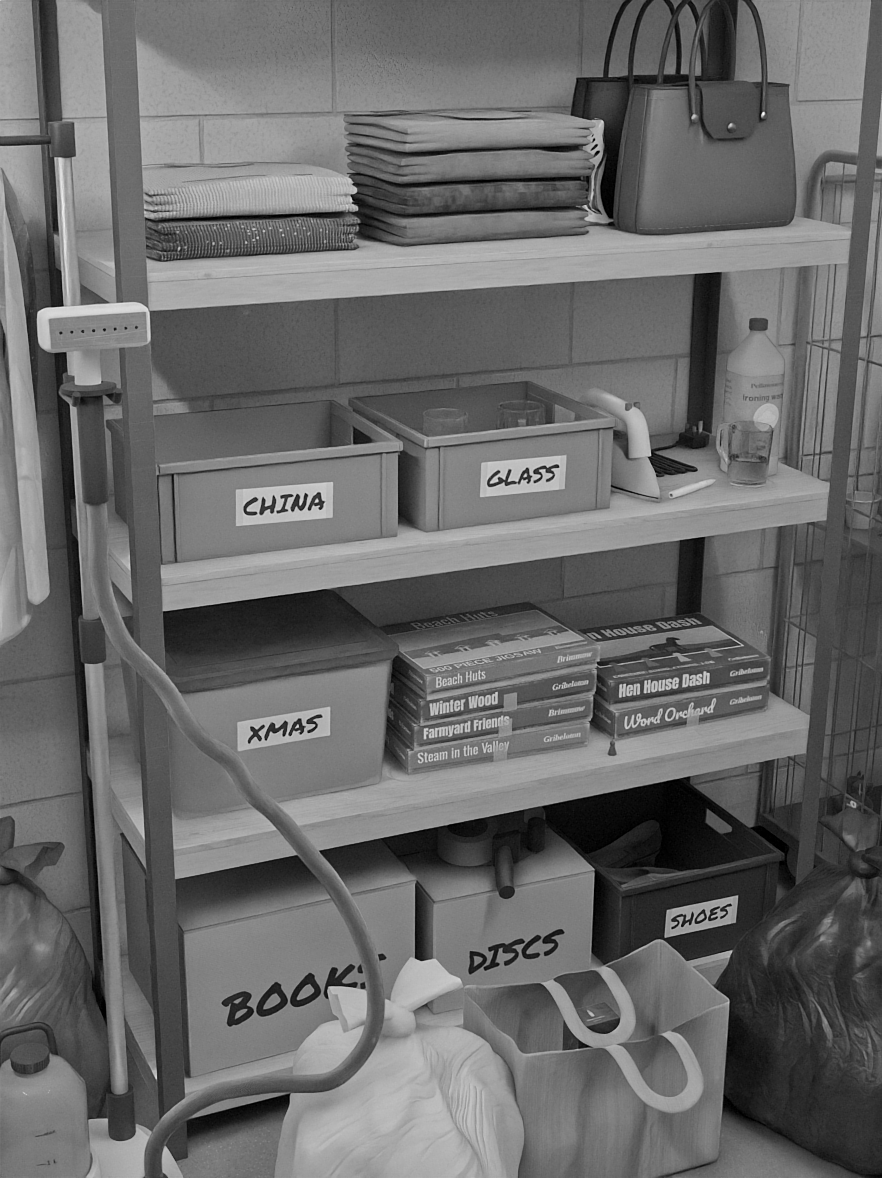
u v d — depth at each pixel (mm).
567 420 3206
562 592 3317
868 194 2782
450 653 2907
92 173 2715
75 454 2220
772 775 3617
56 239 2671
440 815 2810
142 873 2912
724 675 3067
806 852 3165
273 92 2794
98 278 2457
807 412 3427
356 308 2966
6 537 2450
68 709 2972
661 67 2744
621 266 2640
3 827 2835
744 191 2773
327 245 2531
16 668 2910
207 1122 2893
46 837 3027
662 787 3504
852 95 3247
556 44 2970
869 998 2696
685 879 3084
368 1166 2354
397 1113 2372
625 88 2860
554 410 2951
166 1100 2754
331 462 2596
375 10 2822
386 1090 2398
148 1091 2972
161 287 2356
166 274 2354
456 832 3018
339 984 2878
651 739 3022
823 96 3222
